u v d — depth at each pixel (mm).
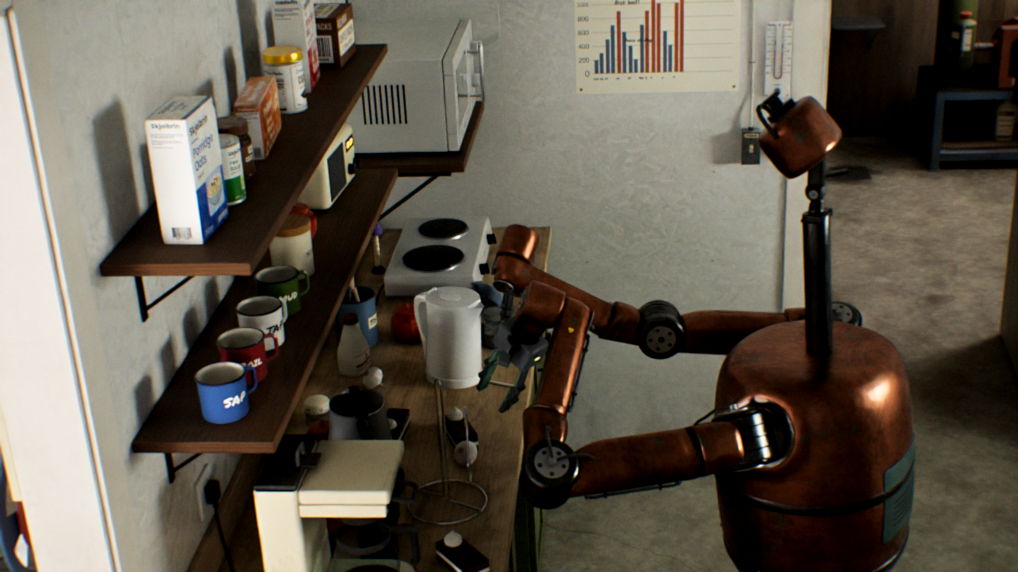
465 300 3420
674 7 4182
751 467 2560
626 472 2498
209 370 2457
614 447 2517
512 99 4338
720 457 2525
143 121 2455
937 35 7391
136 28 2424
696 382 4701
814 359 2683
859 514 2643
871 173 7391
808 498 2628
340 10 3311
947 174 7327
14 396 2159
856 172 7417
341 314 3663
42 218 2031
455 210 4506
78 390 2154
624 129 4352
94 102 2232
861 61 7791
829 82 7853
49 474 2215
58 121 2062
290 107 2963
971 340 5573
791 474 2621
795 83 4241
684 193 4425
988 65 7605
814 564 2687
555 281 2905
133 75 2408
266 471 2532
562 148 4393
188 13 2710
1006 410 5054
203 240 2304
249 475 3045
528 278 2885
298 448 2548
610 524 4496
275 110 2808
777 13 4169
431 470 3130
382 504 2489
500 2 4215
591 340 4664
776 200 4413
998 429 4935
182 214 2283
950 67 7383
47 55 2025
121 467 2302
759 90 4270
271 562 2553
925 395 5181
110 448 2254
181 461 2644
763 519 2693
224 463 2921
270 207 2451
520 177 4443
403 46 3821
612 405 4760
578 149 4390
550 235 4412
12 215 2032
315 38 3169
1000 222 6691
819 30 4169
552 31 4240
